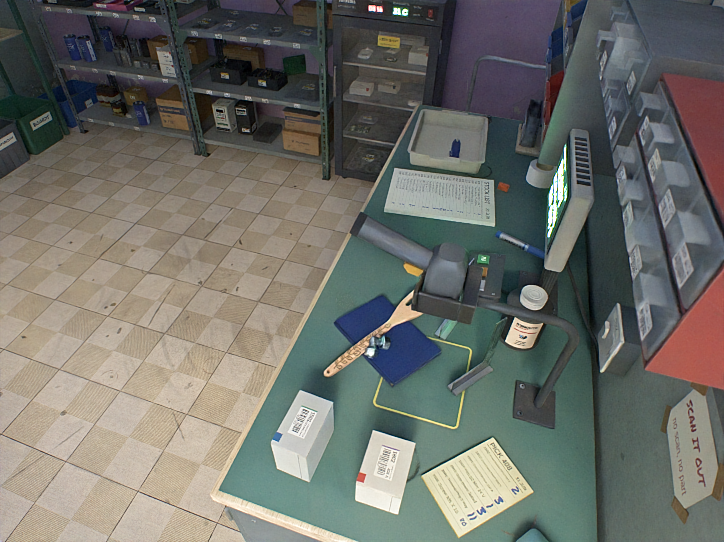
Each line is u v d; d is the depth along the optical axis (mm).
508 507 719
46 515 1471
